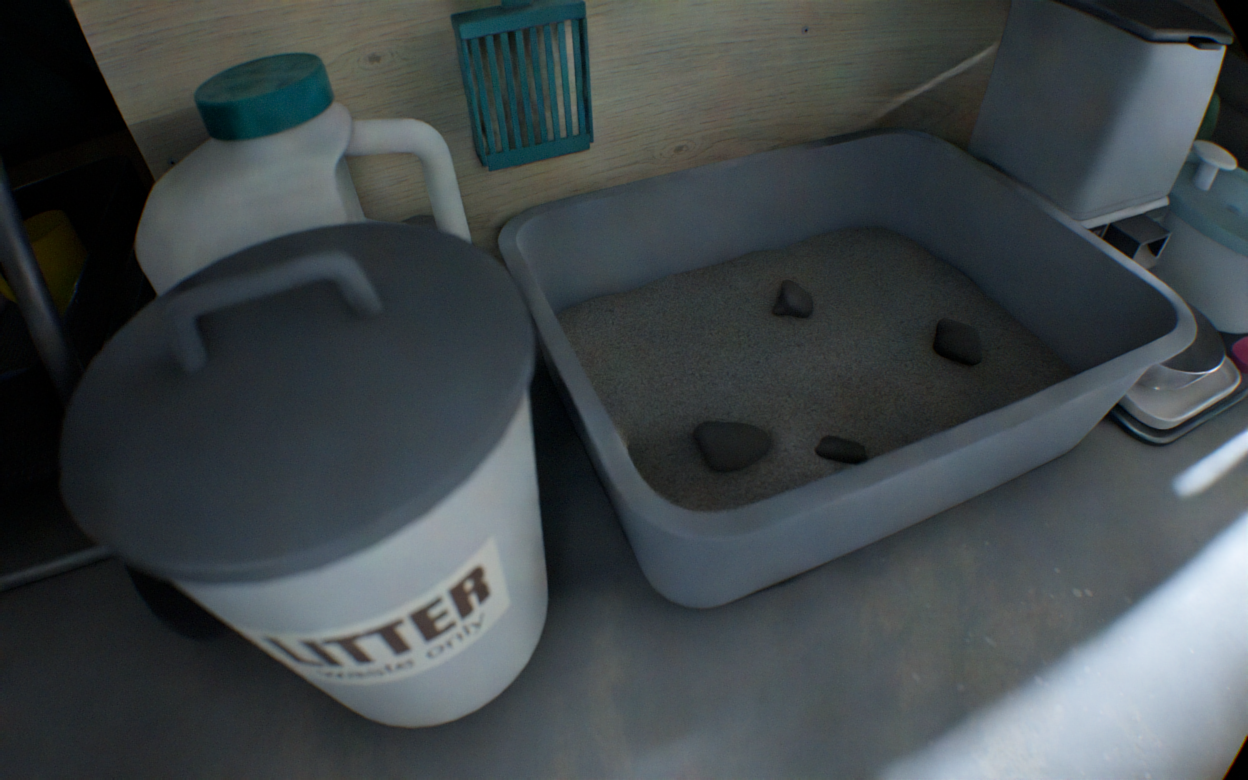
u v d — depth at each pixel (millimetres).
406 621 284
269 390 250
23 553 519
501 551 314
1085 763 361
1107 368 396
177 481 222
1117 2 458
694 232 637
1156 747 359
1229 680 377
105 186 637
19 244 348
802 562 448
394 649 299
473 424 242
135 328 287
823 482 351
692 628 450
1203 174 617
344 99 490
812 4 570
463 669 357
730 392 547
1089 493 500
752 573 423
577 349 595
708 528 335
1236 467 502
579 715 414
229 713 421
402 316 278
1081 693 392
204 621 382
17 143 616
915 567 470
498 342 269
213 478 222
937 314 604
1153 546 461
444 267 303
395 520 224
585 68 498
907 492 419
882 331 590
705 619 454
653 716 410
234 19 422
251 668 444
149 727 414
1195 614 417
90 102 617
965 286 623
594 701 419
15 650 453
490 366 259
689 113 608
